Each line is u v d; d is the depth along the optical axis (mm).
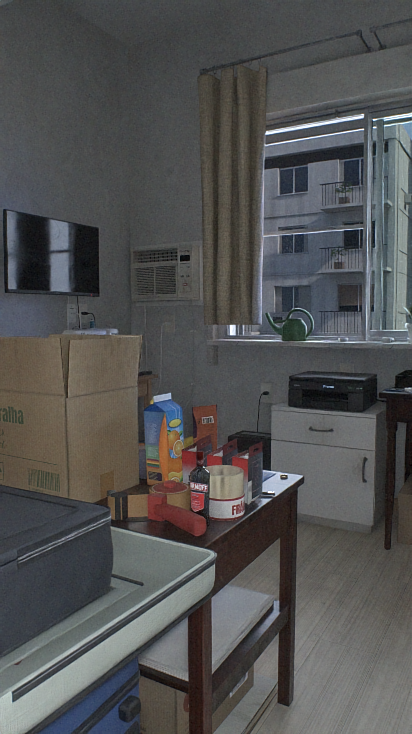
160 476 1358
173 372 3740
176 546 883
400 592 2125
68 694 565
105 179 3581
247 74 3028
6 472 1287
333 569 2338
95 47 3429
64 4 3170
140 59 3665
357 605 2034
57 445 1188
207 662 1060
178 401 3739
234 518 1141
